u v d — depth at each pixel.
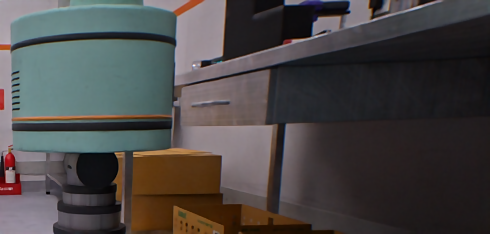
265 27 1.294
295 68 1.123
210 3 3.257
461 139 1.640
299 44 1.002
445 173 1.689
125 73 0.933
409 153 1.811
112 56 0.923
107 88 0.931
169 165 2.636
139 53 0.936
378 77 1.142
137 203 2.662
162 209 2.681
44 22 0.946
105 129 0.942
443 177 1.695
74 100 0.941
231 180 2.998
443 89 1.158
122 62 0.928
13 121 1.075
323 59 1.028
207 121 1.417
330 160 2.178
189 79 1.505
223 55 1.447
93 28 0.915
